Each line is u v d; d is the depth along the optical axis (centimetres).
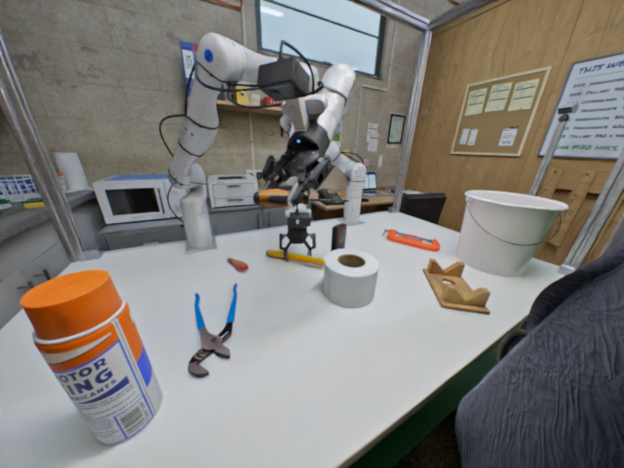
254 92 180.0
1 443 28.0
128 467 26.6
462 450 29.8
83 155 146.0
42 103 129.6
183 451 28.4
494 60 178.8
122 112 147.6
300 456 28.3
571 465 15.3
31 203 94.5
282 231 105.9
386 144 263.0
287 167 37.3
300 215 65.3
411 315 54.0
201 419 31.9
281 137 203.0
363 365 40.9
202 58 48.8
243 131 186.5
